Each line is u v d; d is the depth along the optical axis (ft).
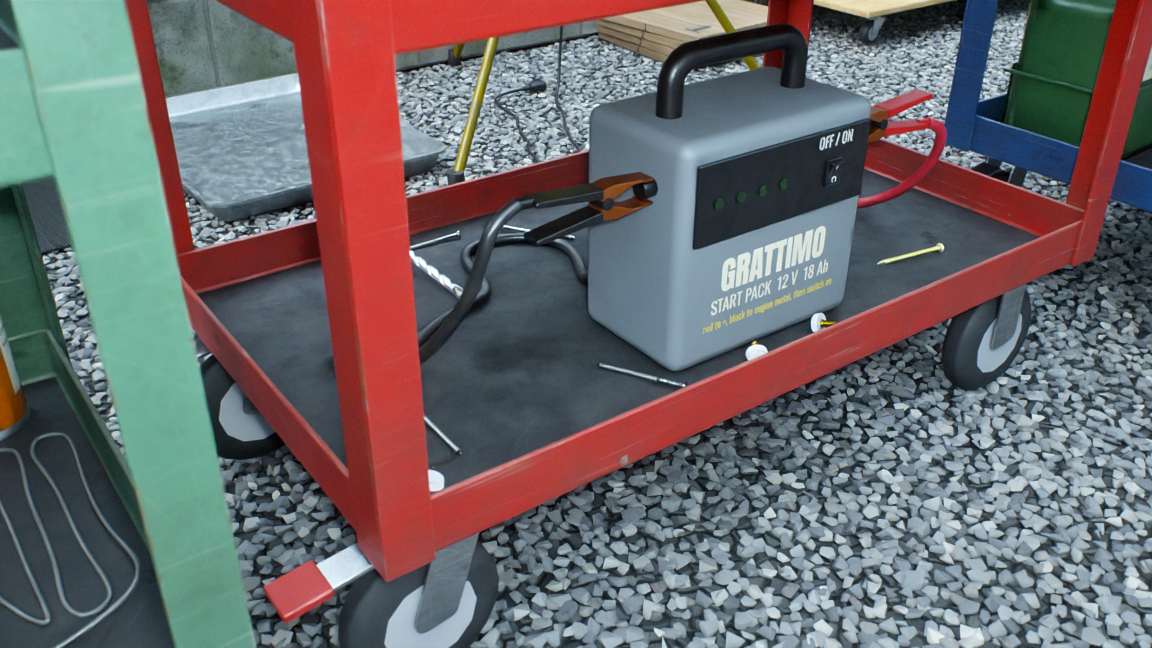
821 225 2.775
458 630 2.441
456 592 2.362
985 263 2.971
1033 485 3.134
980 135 4.097
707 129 2.471
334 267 1.783
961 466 3.197
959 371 3.416
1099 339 3.904
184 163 5.328
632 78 6.706
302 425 2.274
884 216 3.564
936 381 3.629
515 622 2.663
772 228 2.659
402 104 6.282
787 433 3.361
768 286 2.743
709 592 2.758
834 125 2.640
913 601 2.723
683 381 2.664
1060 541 2.925
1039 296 4.174
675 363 2.663
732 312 2.700
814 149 2.611
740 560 2.864
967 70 4.047
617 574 2.815
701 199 2.441
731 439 3.339
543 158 5.484
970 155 5.541
